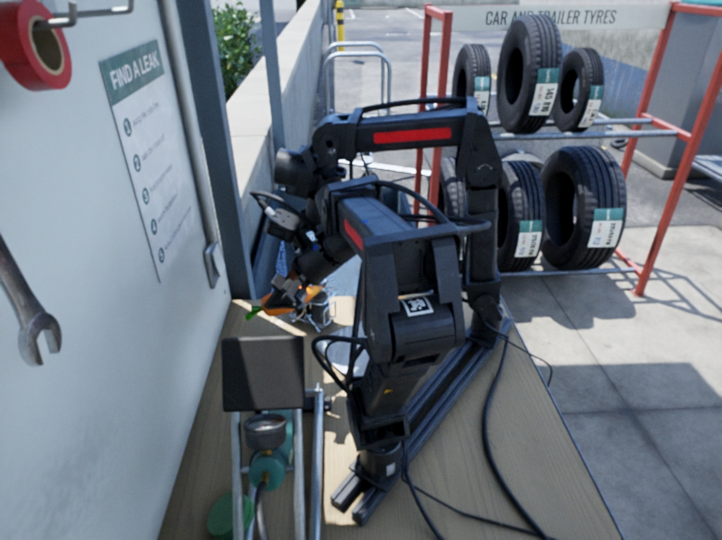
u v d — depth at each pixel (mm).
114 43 585
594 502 709
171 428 732
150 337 664
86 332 500
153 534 653
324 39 12424
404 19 17016
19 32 333
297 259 756
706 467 1775
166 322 726
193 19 849
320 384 913
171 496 721
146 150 665
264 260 1572
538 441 800
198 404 870
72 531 463
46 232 438
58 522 442
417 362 490
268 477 545
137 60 645
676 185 2345
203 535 671
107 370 542
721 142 4032
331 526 681
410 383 555
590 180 2333
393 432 705
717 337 2394
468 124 734
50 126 449
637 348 2329
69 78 388
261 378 554
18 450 391
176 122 800
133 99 628
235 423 564
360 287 666
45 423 427
